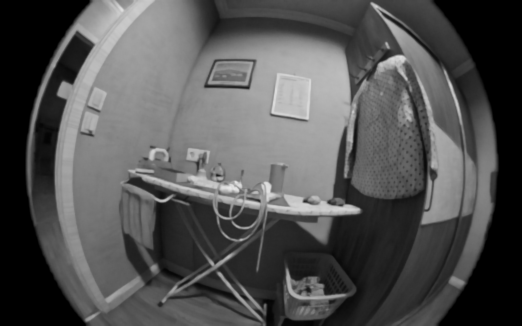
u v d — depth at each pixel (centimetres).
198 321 48.4
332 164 89.6
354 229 67.5
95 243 30.4
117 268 40.6
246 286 86.9
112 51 26.0
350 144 75.6
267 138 92.5
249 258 88.4
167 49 62.5
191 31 75.2
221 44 99.6
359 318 29.9
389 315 25.9
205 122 95.2
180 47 73.5
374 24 41.7
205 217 91.4
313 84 93.4
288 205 50.4
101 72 26.0
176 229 91.9
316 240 87.1
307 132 91.6
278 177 70.3
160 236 91.1
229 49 98.7
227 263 88.8
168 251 91.2
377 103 51.3
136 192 44.2
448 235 26.2
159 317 38.0
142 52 45.0
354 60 79.3
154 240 83.0
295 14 93.8
